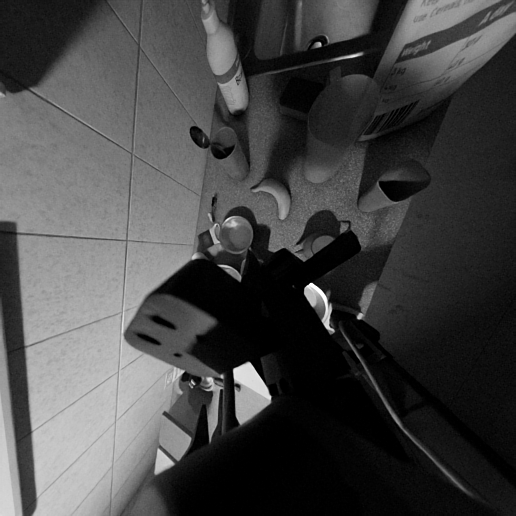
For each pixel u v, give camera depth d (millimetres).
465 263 867
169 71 290
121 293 312
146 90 262
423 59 175
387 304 1023
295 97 315
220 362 51
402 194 246
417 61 177
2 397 190
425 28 154
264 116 370
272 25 412
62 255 216
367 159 302
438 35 158
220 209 442
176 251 433
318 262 104
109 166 241
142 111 264
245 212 413
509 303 818
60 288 223
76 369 270
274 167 373
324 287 354
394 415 154
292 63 333
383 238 304
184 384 574
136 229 308
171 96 305
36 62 161
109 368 330
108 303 293
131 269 319
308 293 367
